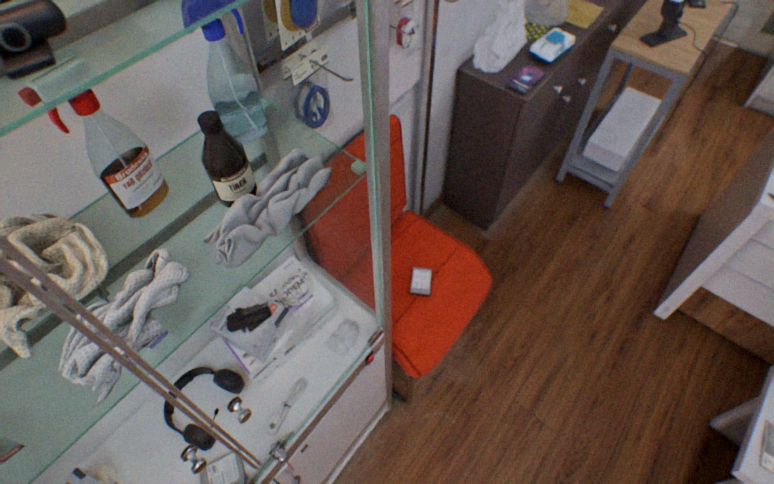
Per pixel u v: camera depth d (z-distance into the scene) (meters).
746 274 1.598
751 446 1.258
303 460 1.183
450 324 1.503
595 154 2.298
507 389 1.809
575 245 2.206
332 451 1.381
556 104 2.031
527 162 2.144
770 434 1.271
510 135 1.783
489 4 1.716
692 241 2.083
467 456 1.670
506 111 1.726
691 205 2.329
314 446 1.200
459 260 1.589
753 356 1.858
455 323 1.512
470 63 1.771
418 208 2.063
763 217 1.413
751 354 1.863
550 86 1.795
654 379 1.815
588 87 2.430
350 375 1.143
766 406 1.318
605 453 1.662
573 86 2.126
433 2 1.324
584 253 2.177
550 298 2.041
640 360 1.862
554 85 1.837
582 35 1.861
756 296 1.622
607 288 2.062
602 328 1.950
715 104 2.784
